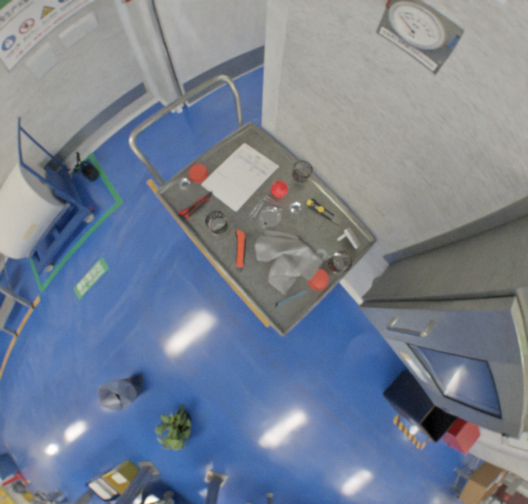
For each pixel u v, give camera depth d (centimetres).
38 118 100.3
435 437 93.7
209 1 90.7
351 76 46.2
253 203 93.9
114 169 173.6
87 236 162.7
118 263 159.8
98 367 145.3
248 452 137.7
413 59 28.8
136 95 165.6
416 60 28.4
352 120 58.9
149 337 151.3
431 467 128.7
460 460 125.5
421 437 137.9
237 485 131.0
